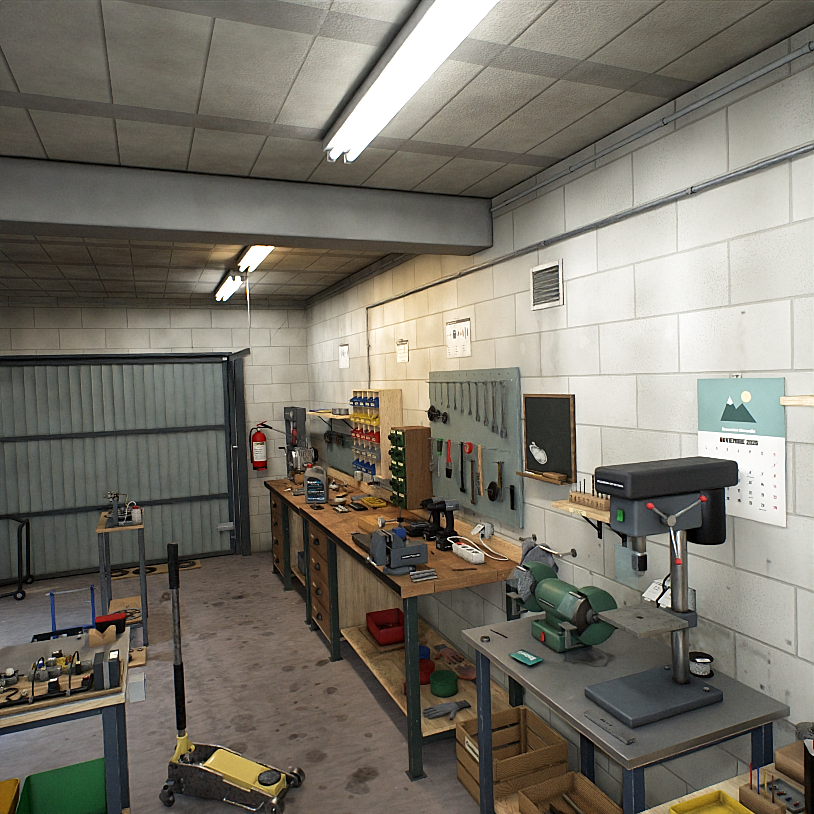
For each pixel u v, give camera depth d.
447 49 1.548
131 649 4.311
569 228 2.609
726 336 1.928
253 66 1.762
